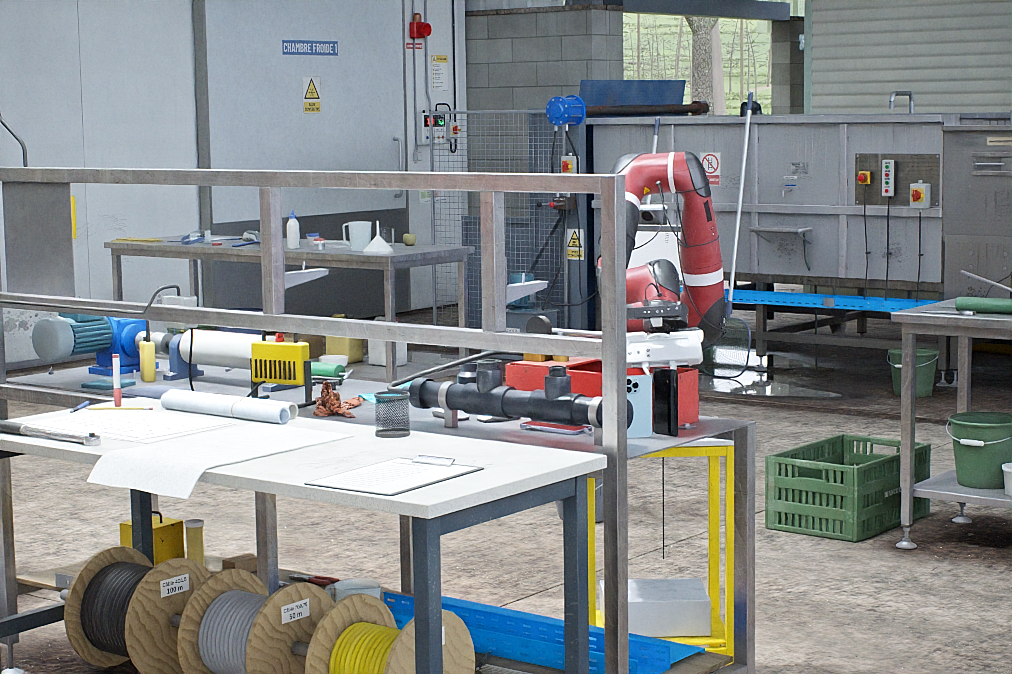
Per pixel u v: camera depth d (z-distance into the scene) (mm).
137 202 12731
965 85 14171
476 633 4612
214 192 13144
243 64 13289
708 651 4929
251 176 4604
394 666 3858
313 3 13820
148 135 12770
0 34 11742
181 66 12970
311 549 6969
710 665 4479
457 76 15397
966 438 6800
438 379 11257
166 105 12883
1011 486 6673
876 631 5780
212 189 13127
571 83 14902
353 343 10191
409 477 3751
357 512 7594
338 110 14111
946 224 10543
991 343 12085
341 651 4013
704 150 11466
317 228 14007
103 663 4560
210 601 4282
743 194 11331
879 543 6925
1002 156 10274
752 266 11315
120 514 7625
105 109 12455
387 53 14515
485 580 6475
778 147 11148
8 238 5283
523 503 3811
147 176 4837
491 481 3721
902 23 14432
